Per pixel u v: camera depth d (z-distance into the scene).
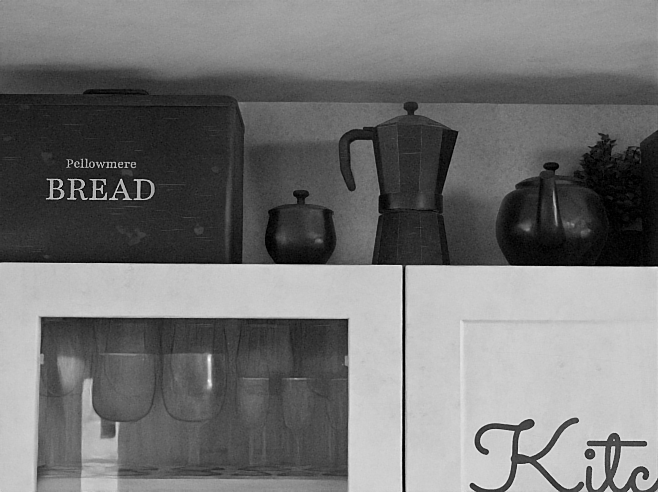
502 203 1.732
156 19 1.494
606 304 1.596
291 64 1.706
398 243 1.663
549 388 1.591
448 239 1.924
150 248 1.653
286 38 1.575
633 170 1.835
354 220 1.925
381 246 1.680
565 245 1.673
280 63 1.701
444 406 1.583
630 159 1.827
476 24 1.507
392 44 1.600
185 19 1.493
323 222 1.667
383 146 1.690
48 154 1.663
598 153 1.834
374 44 1.601
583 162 1.866
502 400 1.589
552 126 1.941
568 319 1.594
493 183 1.932
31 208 1.657
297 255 1.657
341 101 1.934
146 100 1.670
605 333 1.598
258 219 1.924
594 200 1.696
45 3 1.432
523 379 1.592
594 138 1.939
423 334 1.590
